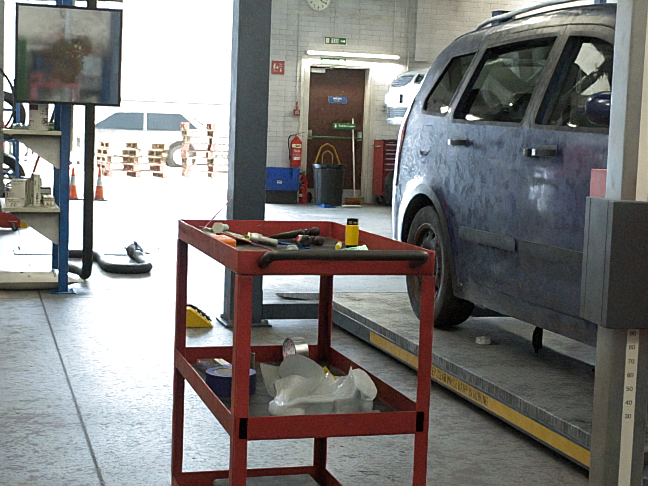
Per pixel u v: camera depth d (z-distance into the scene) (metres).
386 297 6.591
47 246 10.011
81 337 5.890
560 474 3.799
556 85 4.610
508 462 3.915
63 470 3.642
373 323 5.734
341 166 16.777
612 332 1.657
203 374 2.926
